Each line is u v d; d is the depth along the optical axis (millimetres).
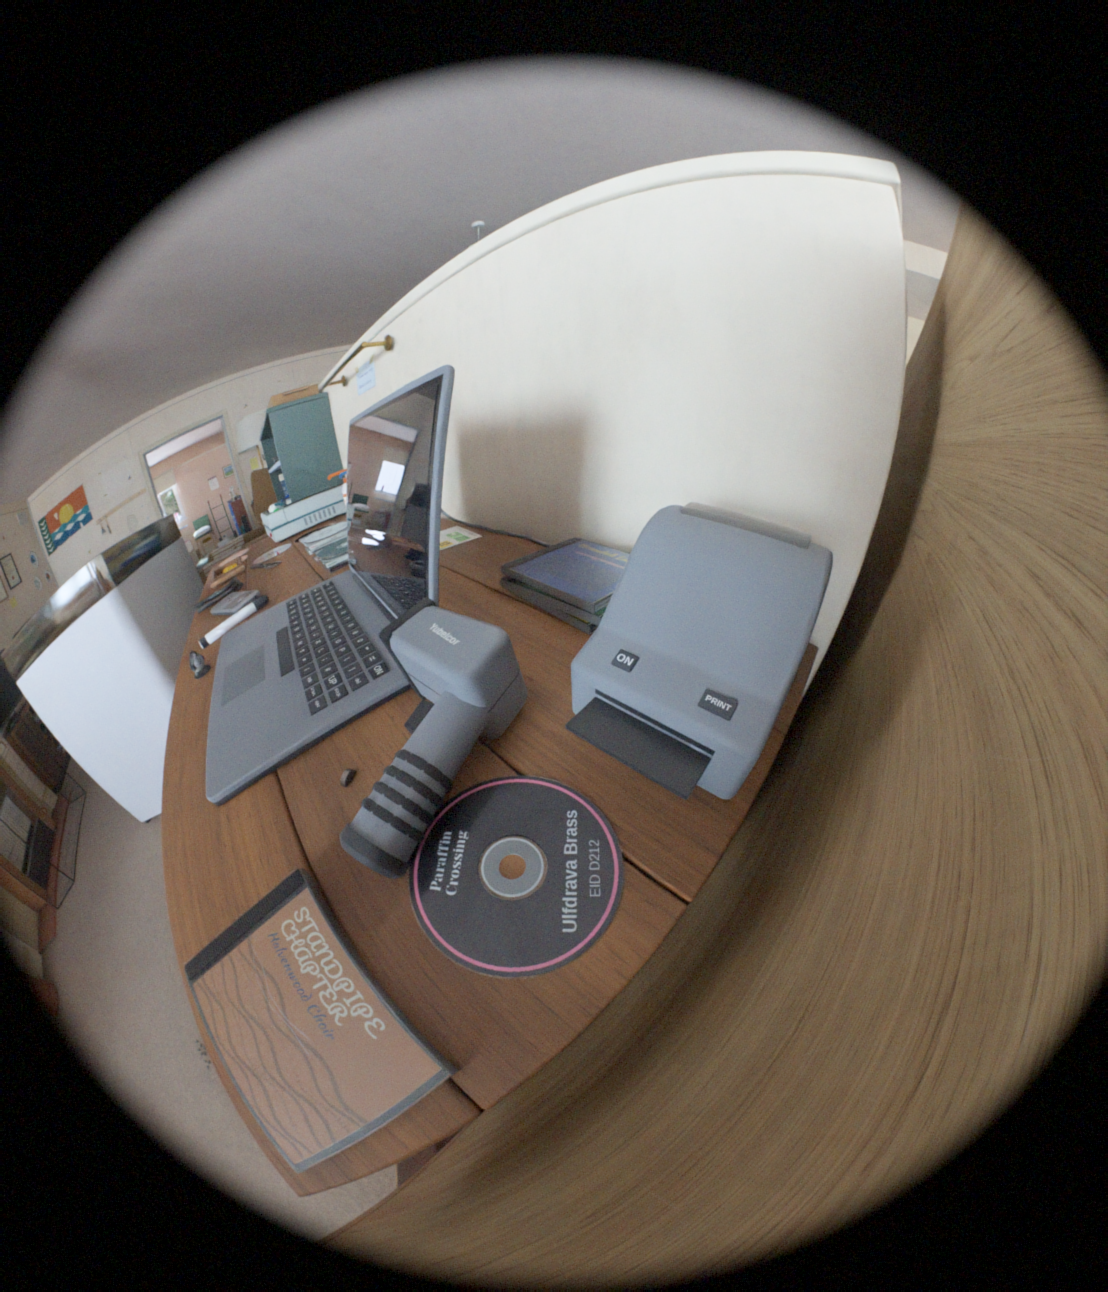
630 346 271
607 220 167
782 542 179
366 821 148
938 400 121
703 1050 84
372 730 245
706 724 172
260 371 2198
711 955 187
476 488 583
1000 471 51
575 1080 165
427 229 933
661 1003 191
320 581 488
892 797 94
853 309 117
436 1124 62
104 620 443
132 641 544
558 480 450
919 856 57
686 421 290
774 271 134
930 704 92
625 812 191
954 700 74
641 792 201
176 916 107
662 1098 69
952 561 100
